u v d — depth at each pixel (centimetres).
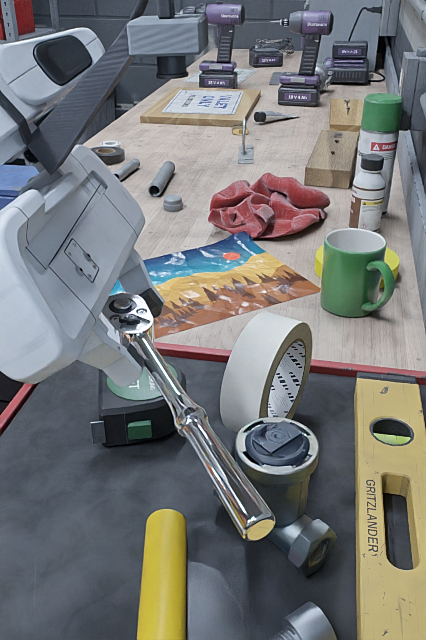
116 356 36.3
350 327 82.1
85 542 47.7
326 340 79.4
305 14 178.6
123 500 51.3
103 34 299.4
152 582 41.2
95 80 32.4
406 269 96.4
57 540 47.9
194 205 119.6
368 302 82.9
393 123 105.7
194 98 189.8
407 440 55.0
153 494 51.8
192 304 87.1
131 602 43.4
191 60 297.5
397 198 122.7
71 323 31.7
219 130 166.3
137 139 158.9
